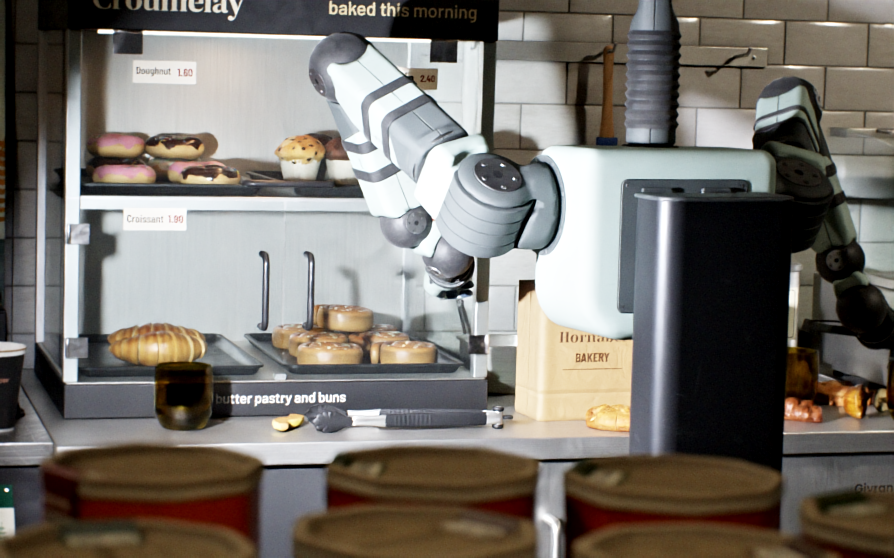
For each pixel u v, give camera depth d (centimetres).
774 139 295.0
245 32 308.4
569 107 374.1
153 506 75.9
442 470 81.3
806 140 296.8
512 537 70.2
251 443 292.7
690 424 260.3
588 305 266.5
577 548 66.9
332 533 70.1
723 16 379.9
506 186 266.5
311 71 284.9
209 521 76.8
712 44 379.6
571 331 316.8
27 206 351.5
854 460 317.9
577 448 304.9
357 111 280.3
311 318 310.8
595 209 265.3
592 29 373.7
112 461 81.2
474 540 69.7
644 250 260.8
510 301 374.5
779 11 382.3
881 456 319.0
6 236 351.4
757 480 80.8
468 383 321.9
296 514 296.8
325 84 283.4
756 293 262.3
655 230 258.5
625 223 266.9
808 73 384.8
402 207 290.6
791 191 282.9
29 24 348.9
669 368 258.7
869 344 318.8
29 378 343.9
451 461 83.1
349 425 302.7
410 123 274.0
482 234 267.2
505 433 305.8
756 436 264.2
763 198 261.5
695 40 378.8
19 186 351.2
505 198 265.4
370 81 279.4
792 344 364.7
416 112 275.3
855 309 311.2
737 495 76.6
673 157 269.4
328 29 311.5
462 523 72.0
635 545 69.3
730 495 76.5
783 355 265.1
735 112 382.0
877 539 70.7
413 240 292.2
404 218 291.0
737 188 273.0
